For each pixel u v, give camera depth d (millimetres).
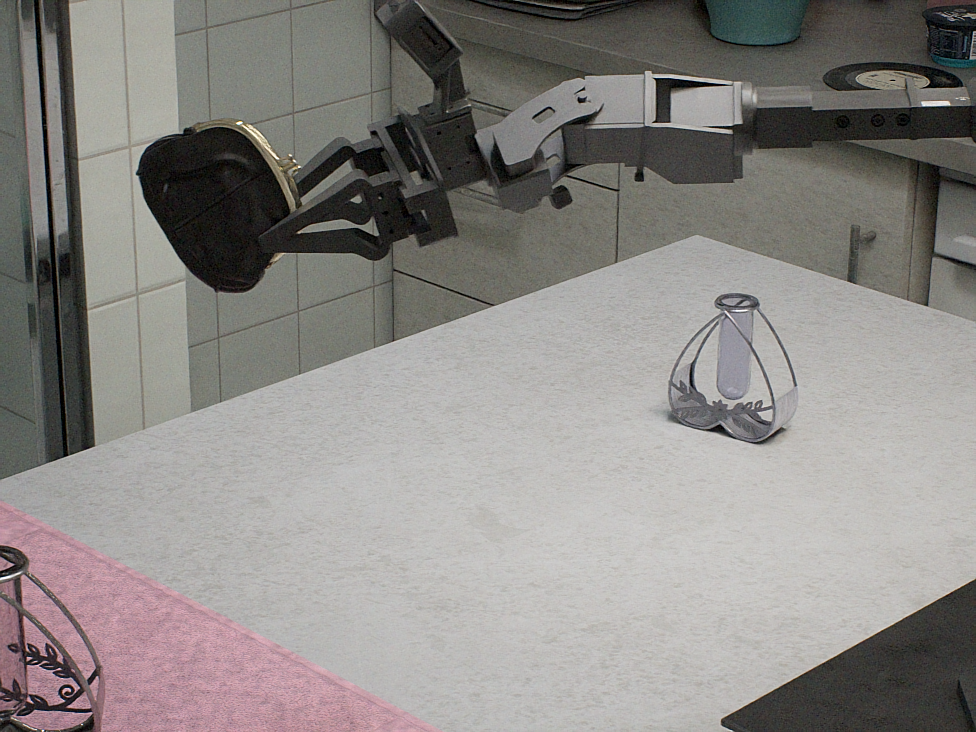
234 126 1522
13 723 1695
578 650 1826
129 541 1986
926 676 1742
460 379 2301
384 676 1789
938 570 1950
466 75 3534
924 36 3365
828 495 2075
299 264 3626
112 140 2365
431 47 1500
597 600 1899
